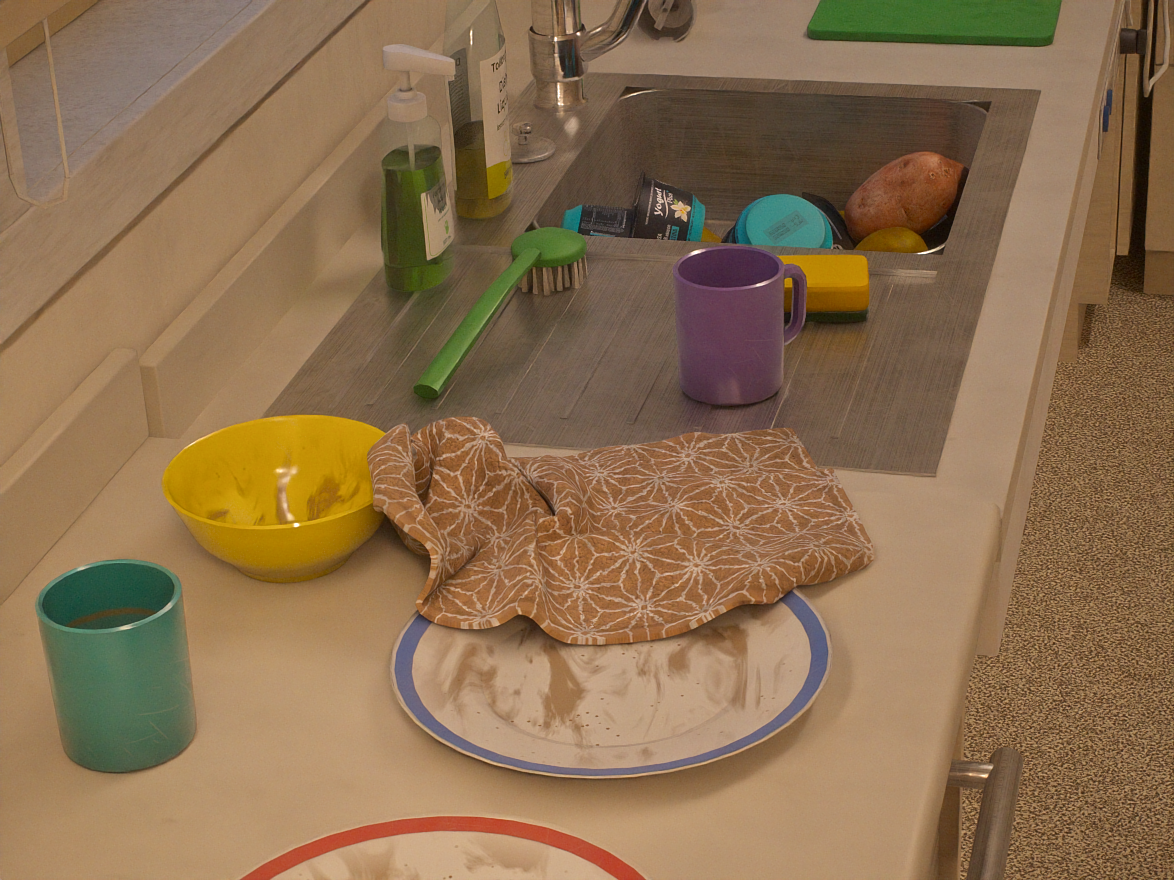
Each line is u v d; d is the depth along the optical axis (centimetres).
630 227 219.5
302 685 151.4
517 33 264.8
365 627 157.1
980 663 317.5
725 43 261.3
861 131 246.1
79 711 142.2
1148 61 301.5
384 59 201.3
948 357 191.9
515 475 166.3
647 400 189.1
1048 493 355.9
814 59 255.5
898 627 154.2
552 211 226.2
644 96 249.3
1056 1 265.3
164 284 187.8
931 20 261.5
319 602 160.0
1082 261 385.1
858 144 246.7
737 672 149.7
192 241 192.3
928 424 182.2
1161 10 386.9
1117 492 355.2
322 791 141.5
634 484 170.9
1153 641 320.1
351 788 141.7
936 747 142.7
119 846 137.7
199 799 141.4
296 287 207.2
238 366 196.2
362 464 167.8
